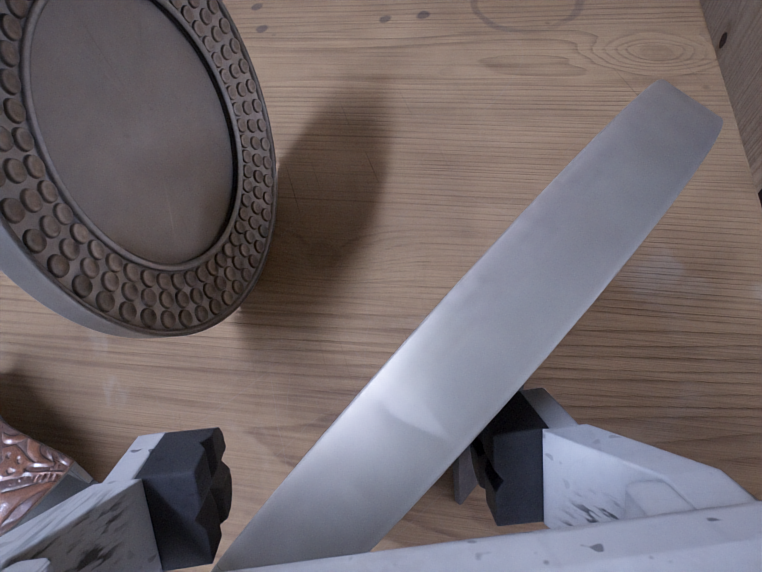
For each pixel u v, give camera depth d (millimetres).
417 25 401
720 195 293
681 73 345
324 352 269
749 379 240
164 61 240
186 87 254
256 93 303
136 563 77
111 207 204
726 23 469
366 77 376
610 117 332
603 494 73
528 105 345
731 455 225
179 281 230
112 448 254
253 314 284
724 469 222
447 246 294
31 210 162
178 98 248
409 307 277
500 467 82
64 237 175
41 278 163
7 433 226
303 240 307
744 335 251
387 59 383
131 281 203
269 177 309
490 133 335
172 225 237
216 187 273
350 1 426
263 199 304
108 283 189
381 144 340
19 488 212
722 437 229
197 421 257
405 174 325
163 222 232
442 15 404
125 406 264
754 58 420
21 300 305
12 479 214
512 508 84
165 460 82
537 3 400
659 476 65
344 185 325
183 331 224
